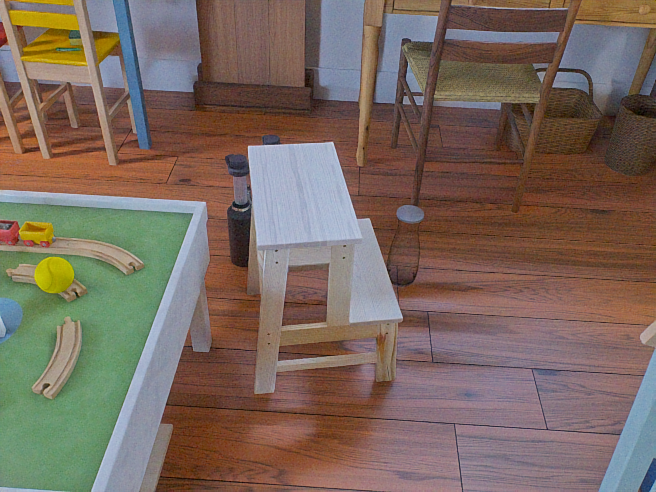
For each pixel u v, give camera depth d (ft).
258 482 4.597
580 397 5.304
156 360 3.652
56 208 4.713
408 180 7.804
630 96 7.978
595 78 9.079
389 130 8.777
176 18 8.836
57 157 7.919
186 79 9.352
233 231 6.143
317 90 9.355
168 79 9.367
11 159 7.844
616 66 8.949
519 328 5.902
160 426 4.502
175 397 5.153
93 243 4.351
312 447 4.839
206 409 5.073
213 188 7.512
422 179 7.833
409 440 4.918
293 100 8.925
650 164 7.987
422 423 5.045
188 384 5.259
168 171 7.763
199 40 8.621
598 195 7.699
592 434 5.023
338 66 9.166
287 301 6.069
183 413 5.036
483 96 6.492
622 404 5.263
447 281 6.377
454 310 6.057
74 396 3.406
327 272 6.416
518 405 5.216
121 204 4.711
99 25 8.959
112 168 7.770
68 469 3.072
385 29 8.781
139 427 3.402
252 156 5.018
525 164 6.974
